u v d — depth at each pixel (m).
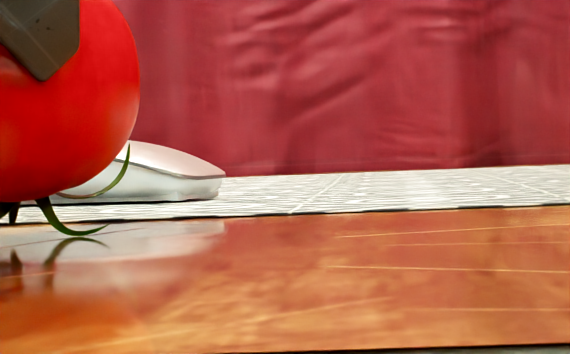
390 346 0.157
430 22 1.259
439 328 0.171
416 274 0.243
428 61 1.261
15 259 0.318
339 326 0.176
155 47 1.295
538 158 1.280
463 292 0.211
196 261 0.291
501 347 0.157
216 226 0.426
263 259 0.290
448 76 1.254
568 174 0.847
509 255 0.276
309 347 0.159
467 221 0.401
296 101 1.288
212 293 0.224
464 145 1.257
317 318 0.186
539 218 0.402
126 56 0.397
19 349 0.167
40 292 0.237
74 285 0.247
